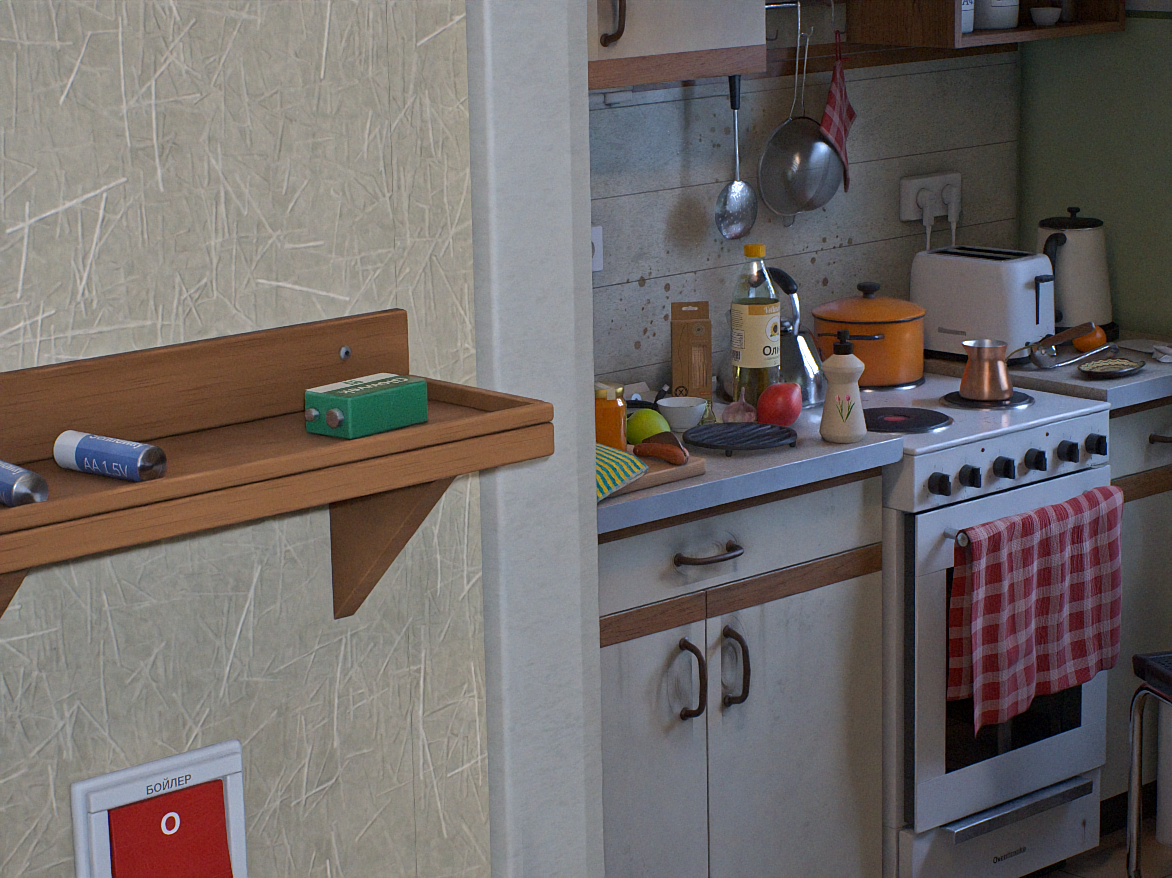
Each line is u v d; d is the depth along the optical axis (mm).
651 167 4972
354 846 1267
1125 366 5105
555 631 1312
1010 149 5609
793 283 4905
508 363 1270
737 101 4996
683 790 4436
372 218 1225
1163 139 5385
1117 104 5450
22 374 1111
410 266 1243
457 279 1261
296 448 1136
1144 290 5471
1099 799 5076
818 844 4666
